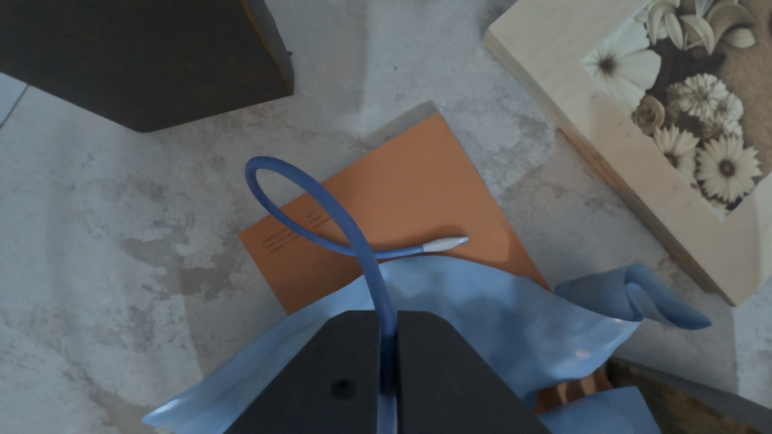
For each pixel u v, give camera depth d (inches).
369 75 9.01
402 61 9.07
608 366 9.01
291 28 8.95
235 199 8.68
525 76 8.66
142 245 8.51
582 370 6.80
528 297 7.70
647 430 6.75
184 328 8.48
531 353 7.36
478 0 9.25
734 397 8.50
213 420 7.47
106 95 6.61
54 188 8.46
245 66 6.99
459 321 7.56
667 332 9.13
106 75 6.05
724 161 8.65
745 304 9.28
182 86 7.05
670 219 8.52
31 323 8.30
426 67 9.10
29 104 8.52
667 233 8.63
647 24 8.70
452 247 8.28
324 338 3.62
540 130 9.19
